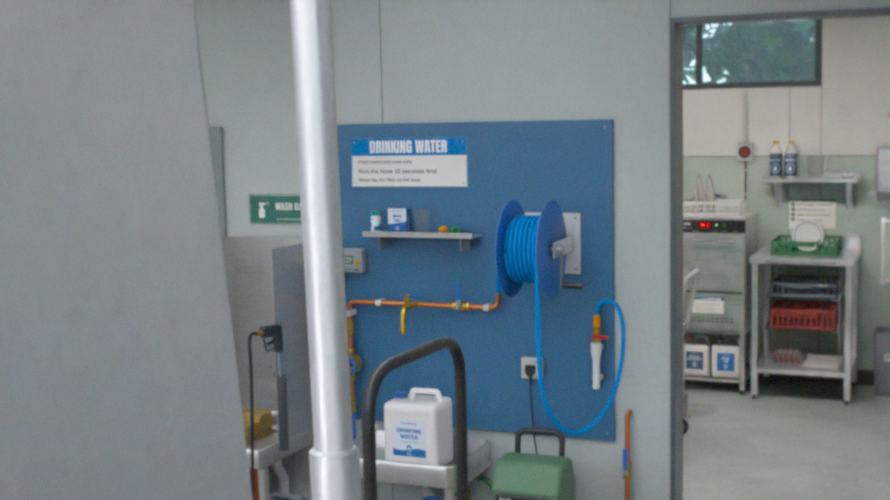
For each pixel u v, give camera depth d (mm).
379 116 4960
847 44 7619
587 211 4642
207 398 166
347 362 594
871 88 7592
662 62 4481
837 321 7509
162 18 154
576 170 4641
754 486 5754
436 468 4533
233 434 172
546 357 4774
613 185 4598
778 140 7852
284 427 4736
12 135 130
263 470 4683
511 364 4836
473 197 4820
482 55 4755
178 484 160
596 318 4616
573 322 4714
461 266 4873
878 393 7503
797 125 7795
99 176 144
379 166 4965
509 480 4513
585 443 4767
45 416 136
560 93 4648
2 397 130
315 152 575
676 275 4557
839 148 7708
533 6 4651
